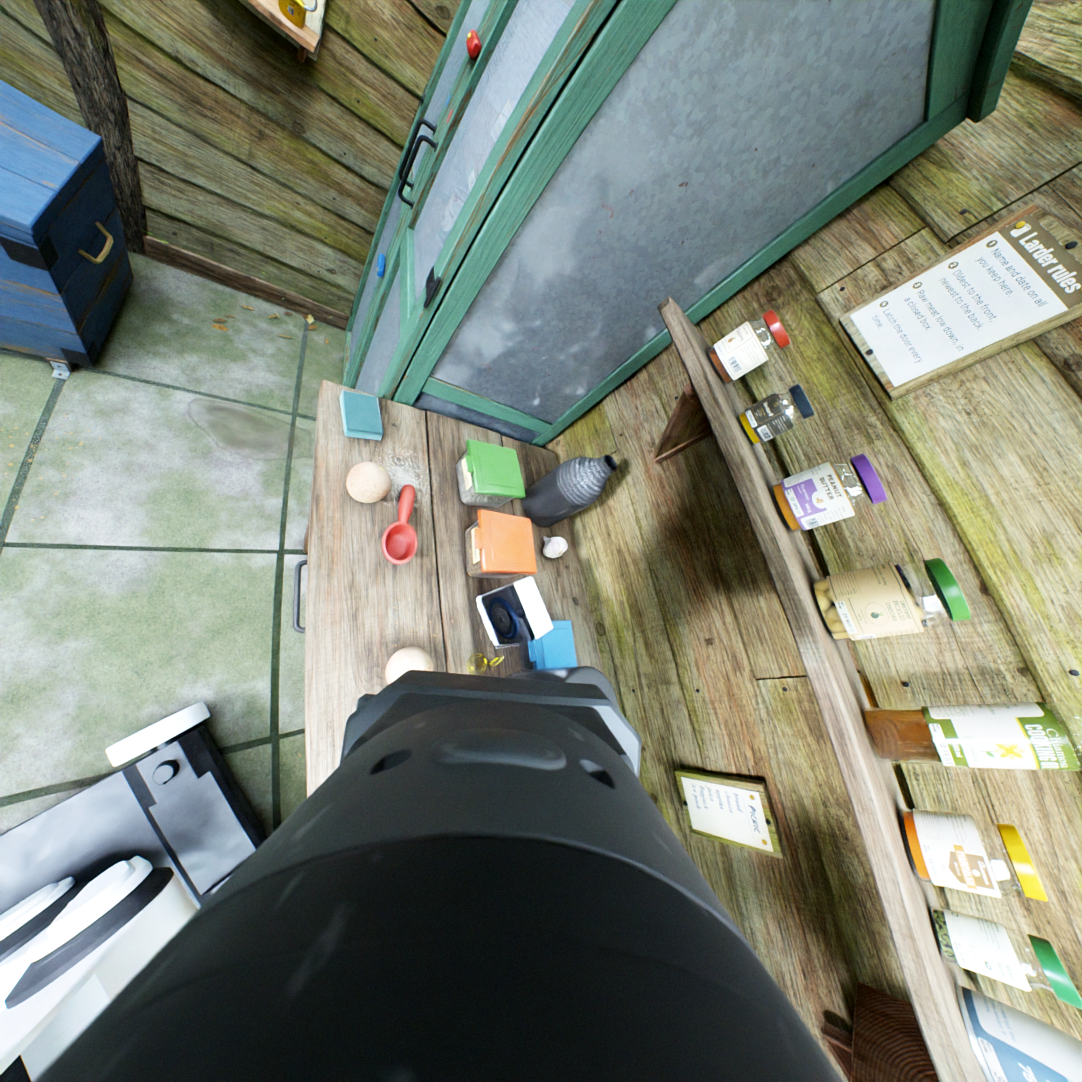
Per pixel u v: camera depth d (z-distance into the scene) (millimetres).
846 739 301
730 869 563
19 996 271
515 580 704
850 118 368
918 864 293
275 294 1349
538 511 769
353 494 502
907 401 439
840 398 505
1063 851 301
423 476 639
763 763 549
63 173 593
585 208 440
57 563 714
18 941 378
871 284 473
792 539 430
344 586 476
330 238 1215
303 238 1194
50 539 717
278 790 871
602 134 362
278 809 854
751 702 574
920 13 282
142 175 875
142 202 932
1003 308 349
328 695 415
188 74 723
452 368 676
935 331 398
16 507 686
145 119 770
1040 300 325
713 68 315
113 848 545
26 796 562
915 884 292
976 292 367
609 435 872
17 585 652
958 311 380
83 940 298
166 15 634
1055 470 334
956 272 380
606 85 314
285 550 1106
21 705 600
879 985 391
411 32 764
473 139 484
